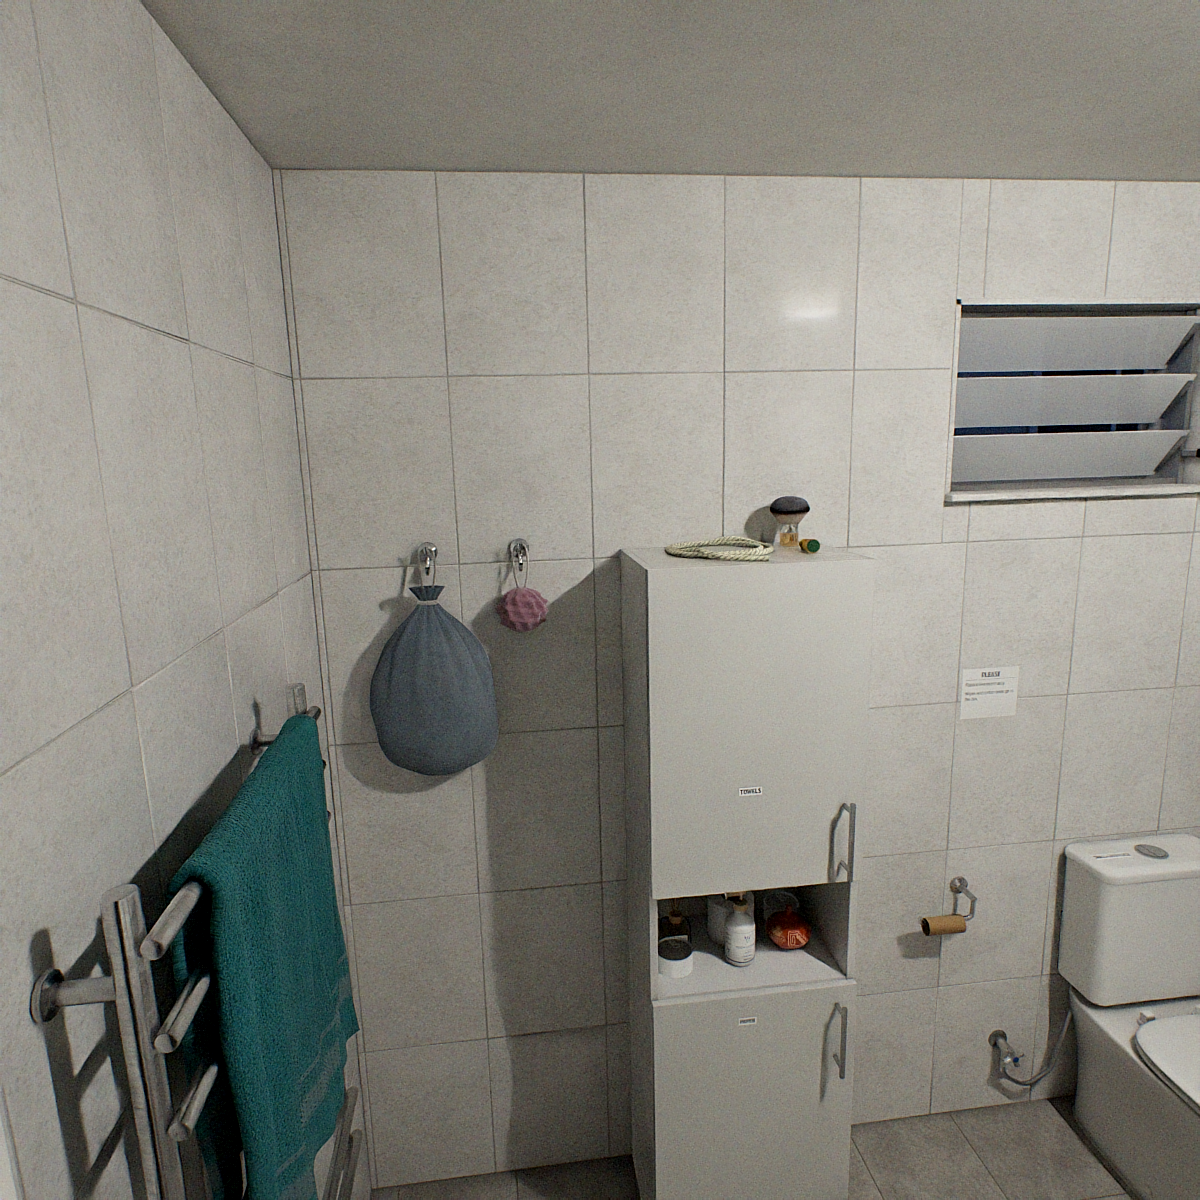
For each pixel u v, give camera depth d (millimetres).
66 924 710
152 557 924
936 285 1754
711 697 1528
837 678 1554
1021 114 1386
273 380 1480
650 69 1183
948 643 1924
